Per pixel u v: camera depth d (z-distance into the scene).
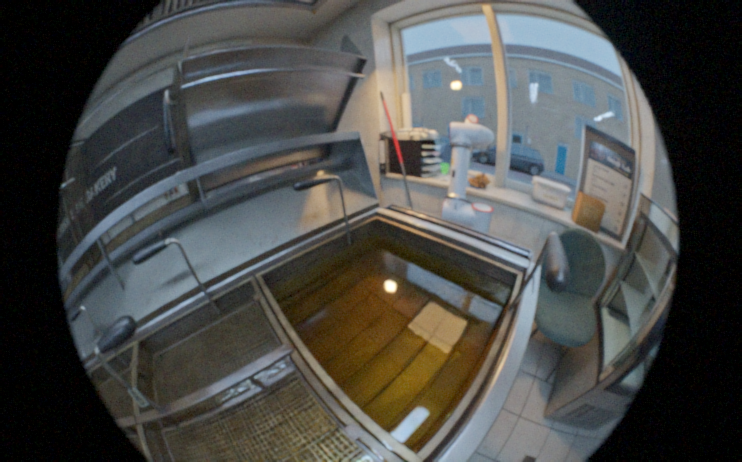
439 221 0.619
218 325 0.358
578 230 0.608
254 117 0.455
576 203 0.658
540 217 0.854
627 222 0.341
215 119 0.360
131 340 0.164
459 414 0.157
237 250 0.440
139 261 0.198
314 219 0.583
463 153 0.802
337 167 0.764
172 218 0.366
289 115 0.540
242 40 0.996
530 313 0.252
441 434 0.138
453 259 0.534
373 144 1.655
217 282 0.387
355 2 0.866
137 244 0.297
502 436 0.425
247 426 0.167
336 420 0.205
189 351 0.271
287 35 1.300
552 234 0.177
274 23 0.961
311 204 0.611
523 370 0.731
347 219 0.645
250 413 0.192
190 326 0.329
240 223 0.484
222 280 0.397
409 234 0.614
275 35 1.215
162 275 0.304
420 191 1.504
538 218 0.867
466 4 0.522
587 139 0.473
